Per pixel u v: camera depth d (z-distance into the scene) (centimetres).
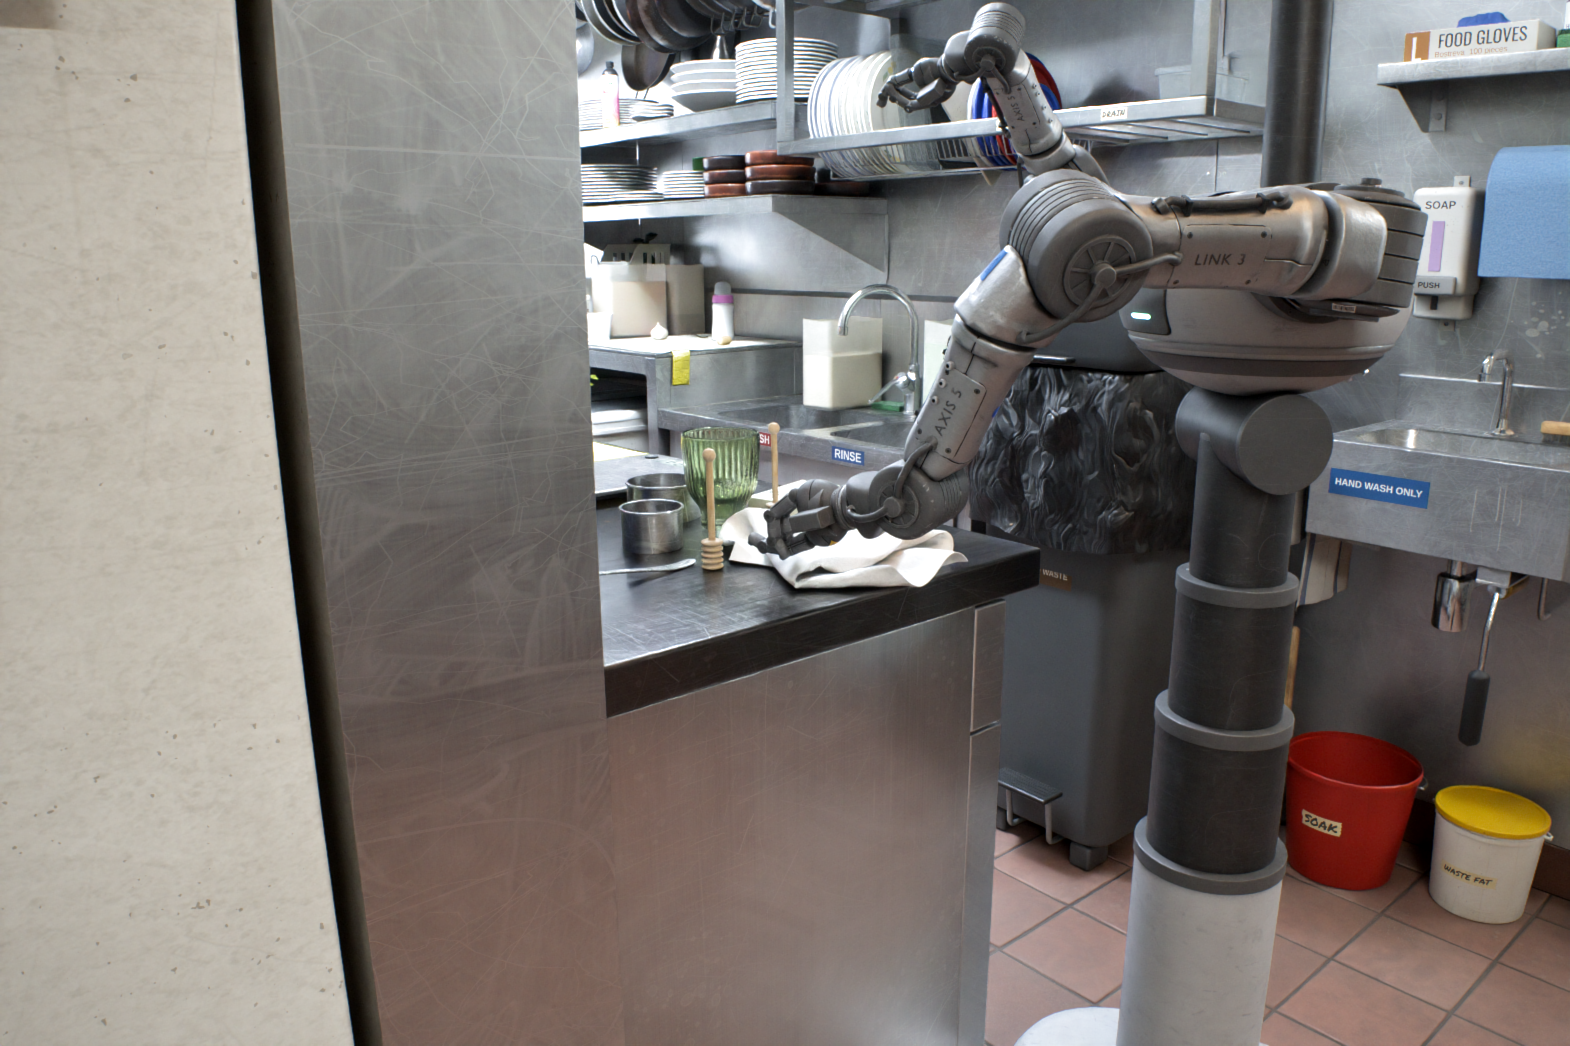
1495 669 209.5
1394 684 225.3
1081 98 260.7
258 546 41.1
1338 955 191.6
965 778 108.4
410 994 48.3
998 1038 173.3
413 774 46.6
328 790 51.0
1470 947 192.2
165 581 39.2
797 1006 98.8
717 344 338.4
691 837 87.1
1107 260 73.3
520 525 47.8
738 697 87.7
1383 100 208.9
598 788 52.9
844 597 94.0
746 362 333.0
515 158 44.6
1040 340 76.2
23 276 34.7
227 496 40.0
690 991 90.0
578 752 51.8
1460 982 182.8
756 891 92.8
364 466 43.0
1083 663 210.9
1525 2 187.3
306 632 49.4
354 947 52.2
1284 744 107.1
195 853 41.5
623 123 357.4
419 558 45.1
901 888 105.2
